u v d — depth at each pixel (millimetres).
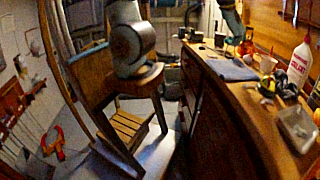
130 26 261
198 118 619
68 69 287
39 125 1016
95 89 343
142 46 284
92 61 322
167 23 1698
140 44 282
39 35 974
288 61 352
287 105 214
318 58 134
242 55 525
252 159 192
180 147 1064
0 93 411
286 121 170
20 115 699
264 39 505
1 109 410
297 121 155
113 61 328
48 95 1275
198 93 625
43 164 635
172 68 1917
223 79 338
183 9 1589
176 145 916
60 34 239
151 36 320
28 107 860
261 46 561
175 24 1749
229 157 296
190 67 724
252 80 338
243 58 469
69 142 1075
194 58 686
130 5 272
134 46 278
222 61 463
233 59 508
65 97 545
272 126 177
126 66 325
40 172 550
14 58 598
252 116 213
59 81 479
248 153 208
